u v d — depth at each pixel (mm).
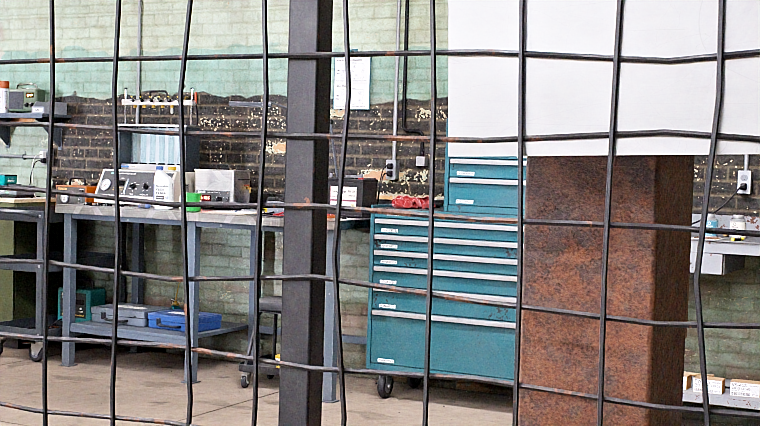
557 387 1059
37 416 5463
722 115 900
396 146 6531
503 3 962
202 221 6241
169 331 6547
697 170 5783
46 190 1132
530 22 954
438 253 6355
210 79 7080
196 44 7120
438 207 6222
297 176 1041
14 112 7802
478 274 5747
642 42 921
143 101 6946
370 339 6058
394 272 5985
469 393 6310
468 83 976
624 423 1032
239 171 6624
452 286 5841
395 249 5978
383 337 6024
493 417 5736
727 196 5723
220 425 5393
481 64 971
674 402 1097
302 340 1045
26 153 7763
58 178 7648
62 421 5378
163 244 7277
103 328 6633
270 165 6910
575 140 944
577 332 1049
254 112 6945
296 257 1044
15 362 6831
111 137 7443
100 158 7486
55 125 1132
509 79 963
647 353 1021
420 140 992
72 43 7558
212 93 7083
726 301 5738
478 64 972
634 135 922
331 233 5933
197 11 7109
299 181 1041
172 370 6714
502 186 5725
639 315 1023
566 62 944
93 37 7480
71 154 7590
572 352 1052
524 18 956
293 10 1038
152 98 7283
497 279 5702
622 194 1027
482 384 6335
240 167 7003
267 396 6072
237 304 7043
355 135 1013
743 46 892
